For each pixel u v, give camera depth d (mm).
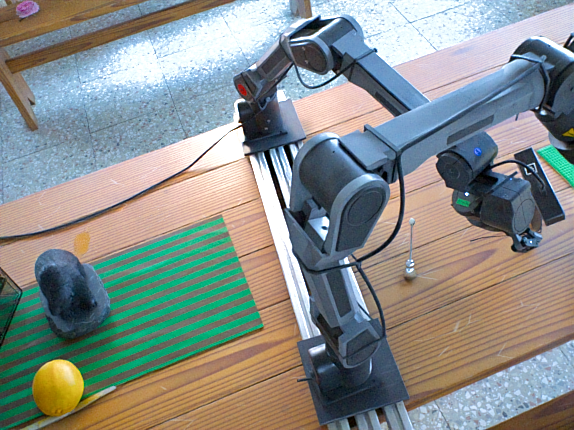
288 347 938
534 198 864
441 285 971
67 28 3151
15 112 2723
